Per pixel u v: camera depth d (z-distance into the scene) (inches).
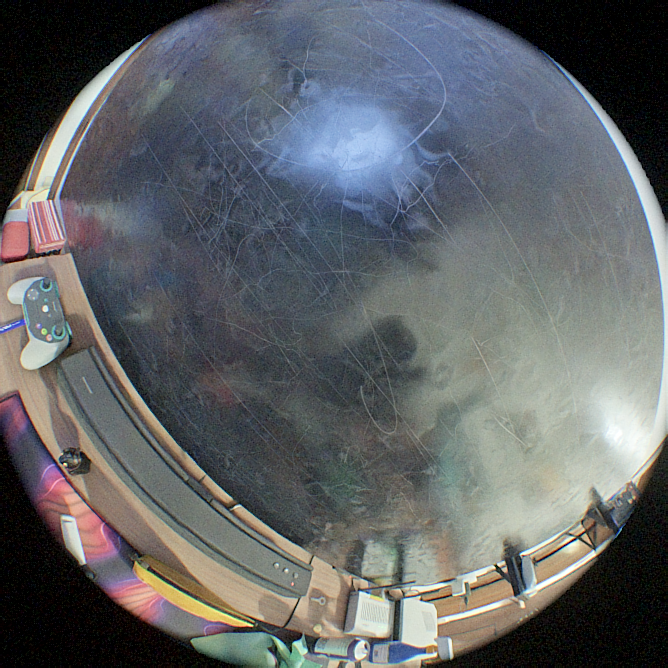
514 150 5.30
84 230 9.70
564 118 3.95
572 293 6.24
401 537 11.84
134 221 8.73
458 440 8.89
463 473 9.39
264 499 12.66
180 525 9.23
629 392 6.26
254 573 10.13
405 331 8.01
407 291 7.62
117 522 7.15
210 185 7.65
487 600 27.98
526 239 6.22
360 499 11.00
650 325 5.05
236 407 10.48
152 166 7.73
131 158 7.72
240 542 11.18
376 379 8.72
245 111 6.49
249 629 6.99
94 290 10.77
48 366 8.02
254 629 6.69
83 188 8.82
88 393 8.85
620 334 5.89
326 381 9.13
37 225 8.33
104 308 10.91
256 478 12.01
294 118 6.41
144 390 11.97
